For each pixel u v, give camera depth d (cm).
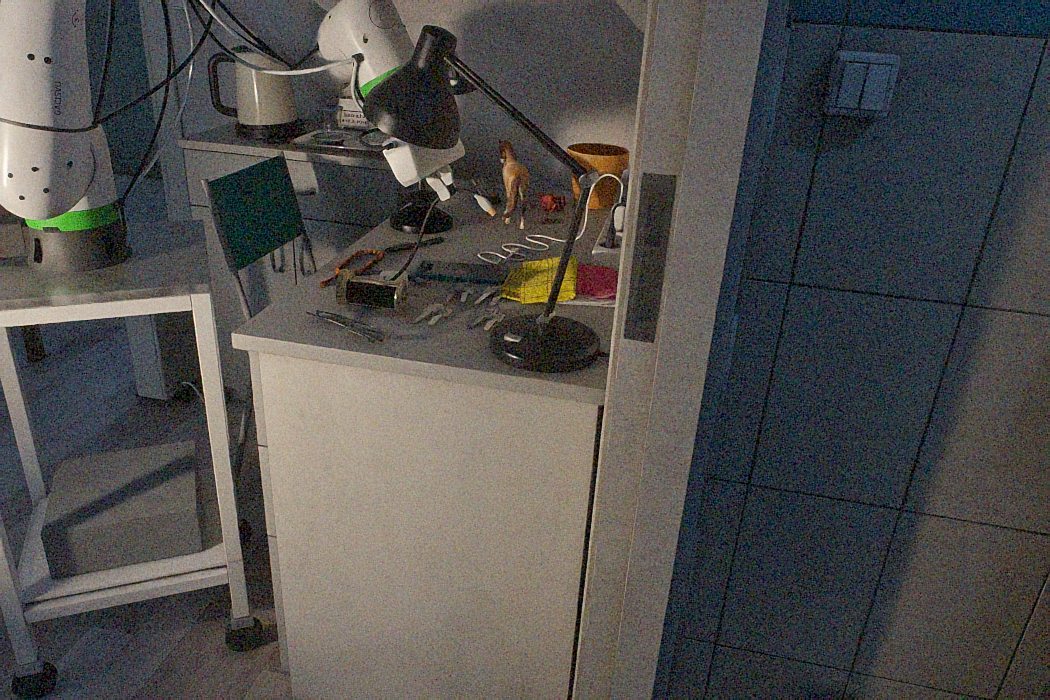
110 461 158.9
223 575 148.8
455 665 134.8
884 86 85.8
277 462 125.4
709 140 79.2
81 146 107.9
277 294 220.3
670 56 78.0
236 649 157.1
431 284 137.2
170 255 135.9
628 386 93.6
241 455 184.1
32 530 154.4
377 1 118.0
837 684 123.9
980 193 91.1
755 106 79.4
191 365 247.8
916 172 91.7
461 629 131.1
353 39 118.6
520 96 223.8
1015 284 94.3
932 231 93.9
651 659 108.1
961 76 86.9
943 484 106.5
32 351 259.9
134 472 156.0
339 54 122.6
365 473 122.3
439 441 116.8
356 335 117.4
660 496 97.3
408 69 105.4
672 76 78.7
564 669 129.6
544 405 110.4
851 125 91.3
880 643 119.0
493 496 118.7
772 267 99.9
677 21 76.6
